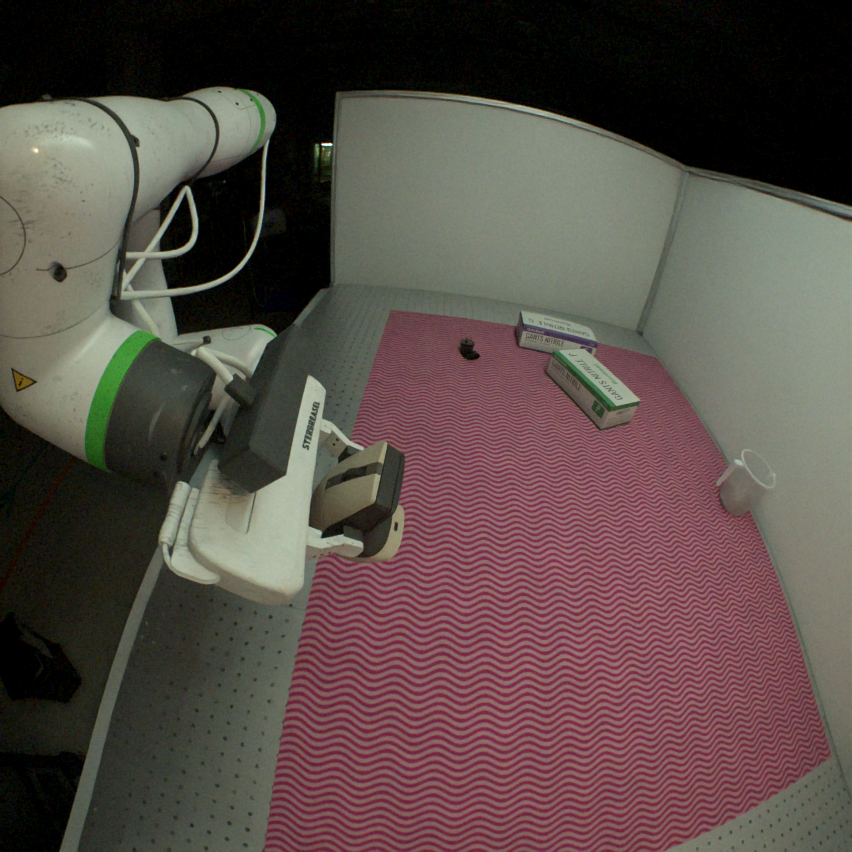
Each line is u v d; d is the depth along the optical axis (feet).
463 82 16.053
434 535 1.892
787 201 1.374
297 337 0.787
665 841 0.584
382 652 1.411
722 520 2.016
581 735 1.097
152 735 0.888
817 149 6.170
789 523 1.640
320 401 1.020
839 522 1.145
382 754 1.057
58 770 1.270
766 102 5.781
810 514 1.435
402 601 1.606
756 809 0.537
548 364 3.289
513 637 1.489
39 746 1.563
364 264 4.175
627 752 0.989
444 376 2.963
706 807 0.647
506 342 3.514
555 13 6.699
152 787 0.700
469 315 3.913
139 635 1.231
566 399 2.898
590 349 3.290
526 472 2.267
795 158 8.459
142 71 4.821
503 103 2.583
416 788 0.946
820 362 1.396
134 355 0.563
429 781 0.973
